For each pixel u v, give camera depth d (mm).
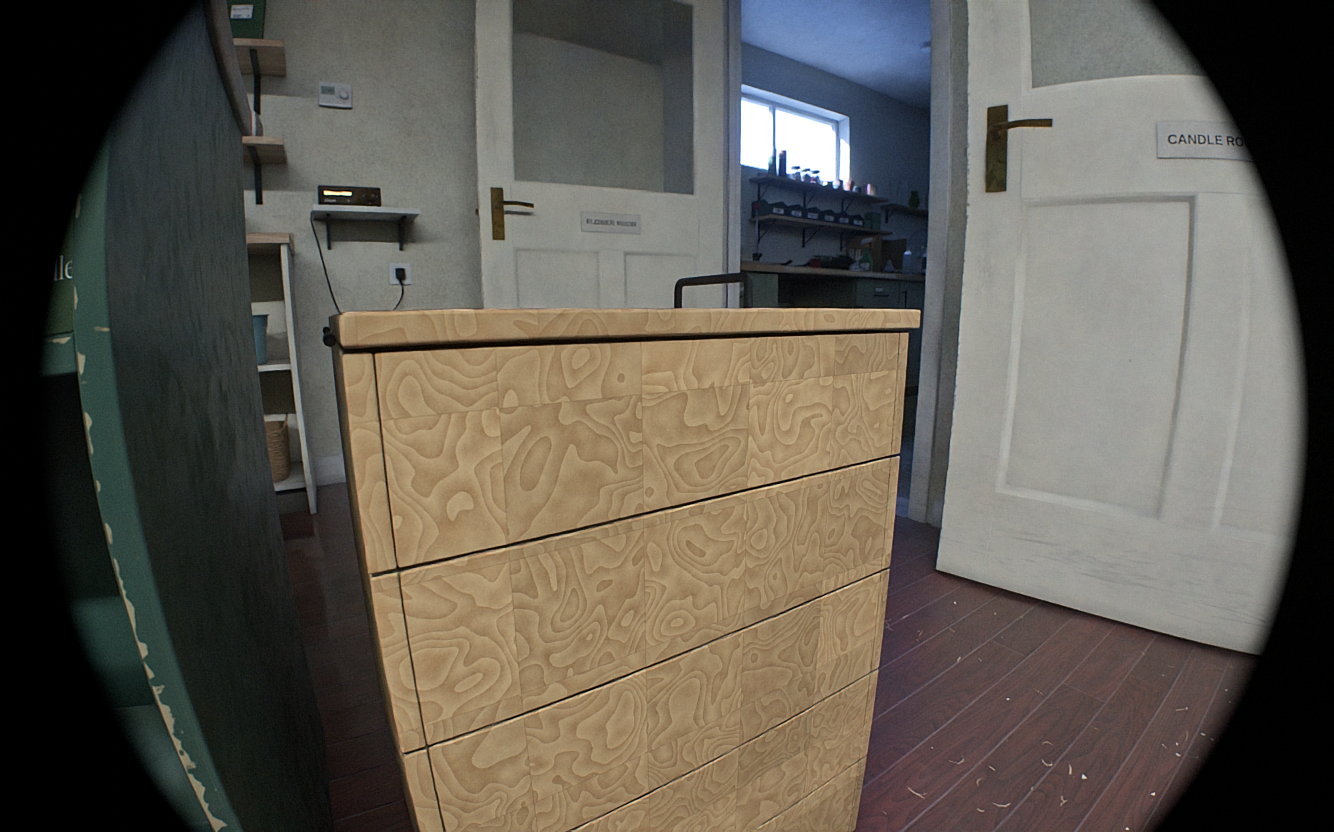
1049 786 676
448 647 308
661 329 349
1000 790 682
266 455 683
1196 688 817
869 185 4193
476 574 311
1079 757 720
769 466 428
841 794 576
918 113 4580
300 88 1786
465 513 303
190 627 256
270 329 1857
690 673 416
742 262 2984
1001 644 1025
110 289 194
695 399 378
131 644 312
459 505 300
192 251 356
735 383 395
